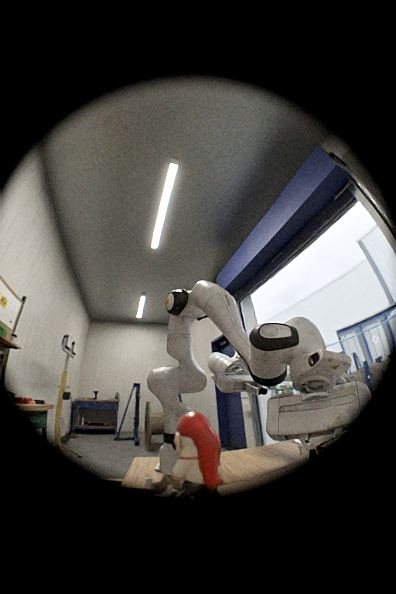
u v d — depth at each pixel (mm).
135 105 1565
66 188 2269
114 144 1882
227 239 3281
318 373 327
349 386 276
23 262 1959
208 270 4073
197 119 1726
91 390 5153
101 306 5401
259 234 2422
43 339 2697
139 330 6541
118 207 2610
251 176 2297
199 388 744
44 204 2215
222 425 3421
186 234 3136
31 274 2180
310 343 386
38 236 2220
